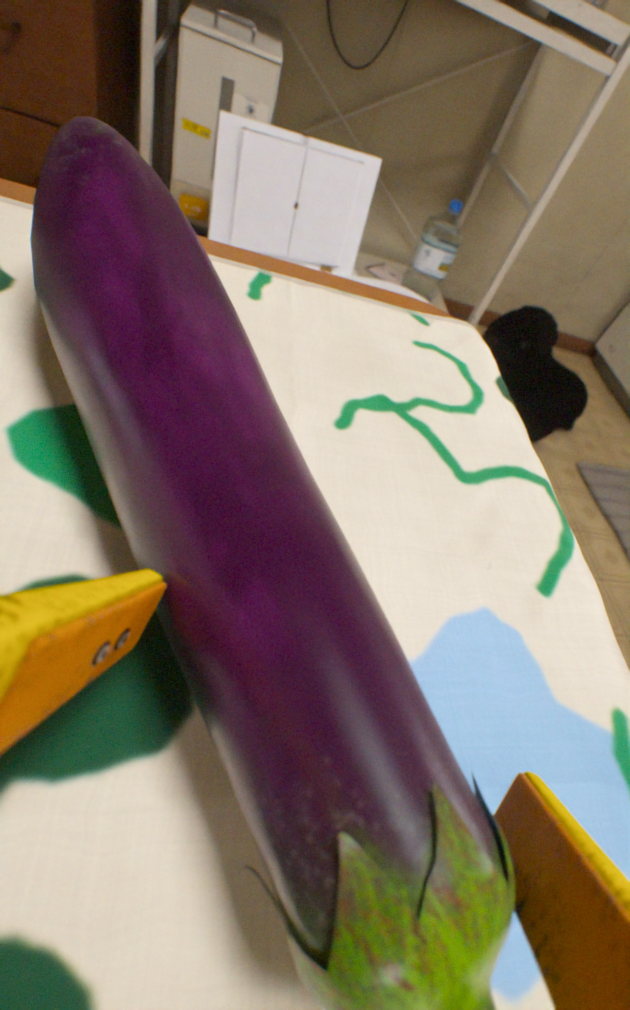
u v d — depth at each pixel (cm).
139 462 9.3
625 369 185.5
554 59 133.8
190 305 11.3
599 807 11.5
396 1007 5.6
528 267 178.5
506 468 18.5
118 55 110.5
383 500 15.6
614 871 6.3
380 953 5.6
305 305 21.5
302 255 109.3
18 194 19.9
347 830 6.1
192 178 110.9
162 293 11.2
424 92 137.1
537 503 17.7
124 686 10.0
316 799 6.4
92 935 7.7
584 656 14.1
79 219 12.0
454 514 16.3
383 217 161.5
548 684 13.3
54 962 7.4
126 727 9.5
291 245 107.1
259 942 8.2
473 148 148.4
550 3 92.2
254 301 20.4
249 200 98.7
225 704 7.3
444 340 23.3
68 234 11.8
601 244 174.0
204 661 7.6
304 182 99.7
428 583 14.2
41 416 13.4
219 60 96.0
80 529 11.7
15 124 100.9
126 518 9.4
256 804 6.8
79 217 12.0
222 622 7.6
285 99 135.9
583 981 5.5
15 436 12.8
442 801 6.4
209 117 102.7
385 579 13.8
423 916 5.6
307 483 9.8
